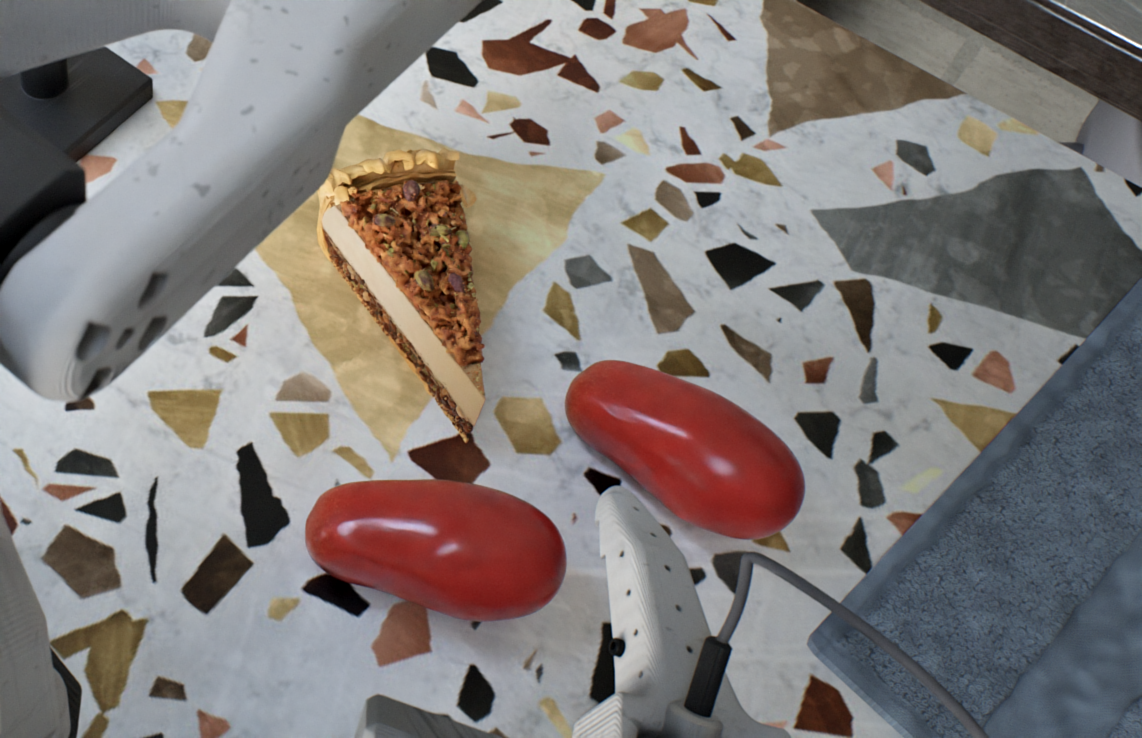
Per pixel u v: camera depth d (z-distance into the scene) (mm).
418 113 560
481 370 455
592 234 528
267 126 179
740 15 600
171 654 428
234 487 461
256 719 417
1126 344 504
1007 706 425
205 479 463
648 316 507
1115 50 672
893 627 438
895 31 1357
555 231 528
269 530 453
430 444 474
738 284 517
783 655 435
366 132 553
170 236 170
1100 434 481
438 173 500
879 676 429
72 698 292
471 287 469
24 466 463
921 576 448
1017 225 539
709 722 281
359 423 477
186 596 439
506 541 412
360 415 479
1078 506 465
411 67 575
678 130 560
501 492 429
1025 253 531
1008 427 482
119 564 444
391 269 472
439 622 437
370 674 427
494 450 473
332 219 499
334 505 431
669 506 447
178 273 175
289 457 469
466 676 428
